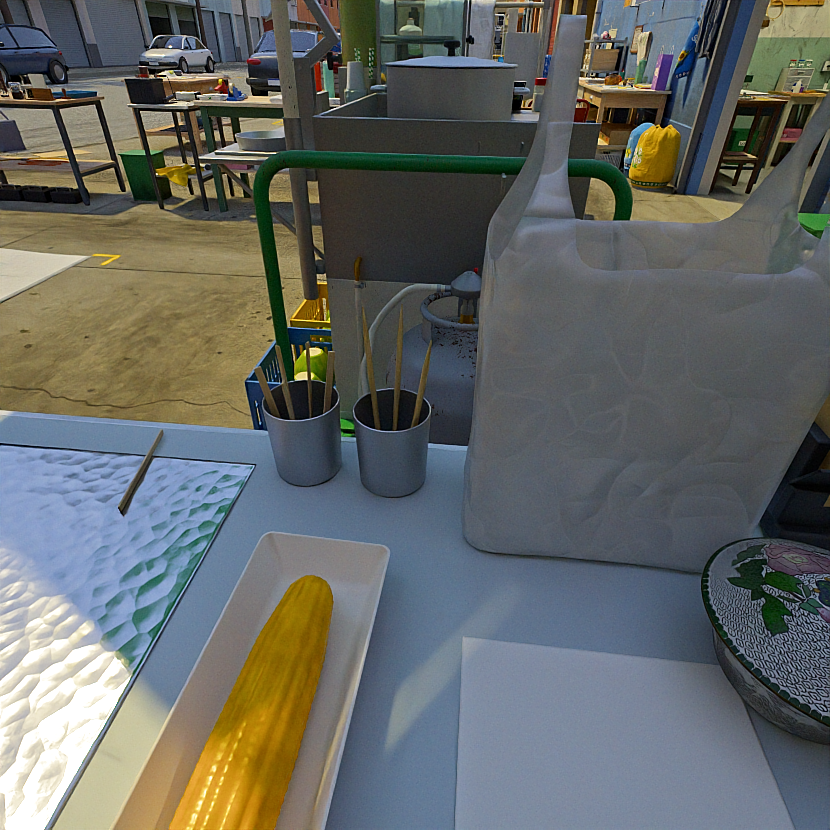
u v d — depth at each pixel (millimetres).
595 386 321
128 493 454
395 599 376
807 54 5768
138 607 367
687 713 312
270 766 250
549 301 284
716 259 367
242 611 342
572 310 287
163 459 499
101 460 497
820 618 276
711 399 318
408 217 1250
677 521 372
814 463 431
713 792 279
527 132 1124
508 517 382
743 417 320
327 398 465
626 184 786
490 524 387
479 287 1075
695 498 359
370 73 1856
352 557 377
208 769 245
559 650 343
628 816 270
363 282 1355
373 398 458
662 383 316
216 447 516
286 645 297
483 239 1260
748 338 292
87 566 396
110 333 2388
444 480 480
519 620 363
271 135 1359
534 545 394
